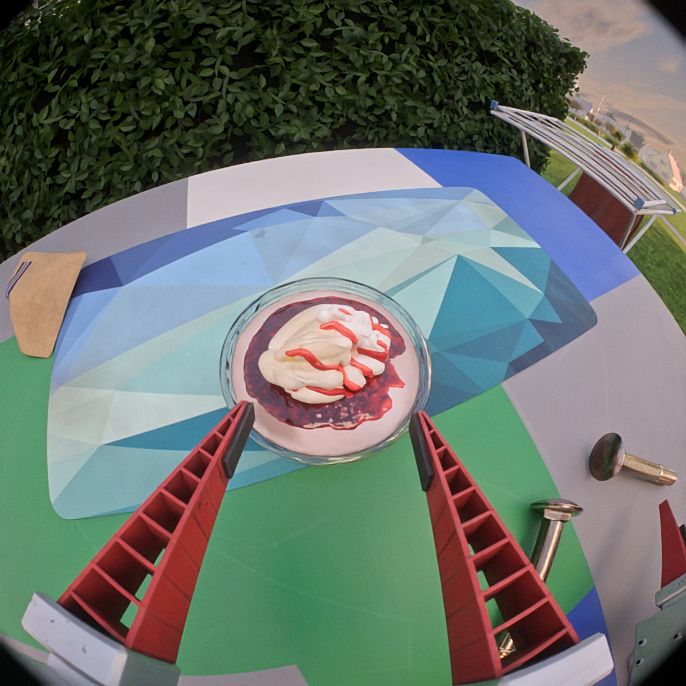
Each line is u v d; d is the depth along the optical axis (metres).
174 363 0.211
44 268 0.213
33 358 0.197
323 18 0.556
